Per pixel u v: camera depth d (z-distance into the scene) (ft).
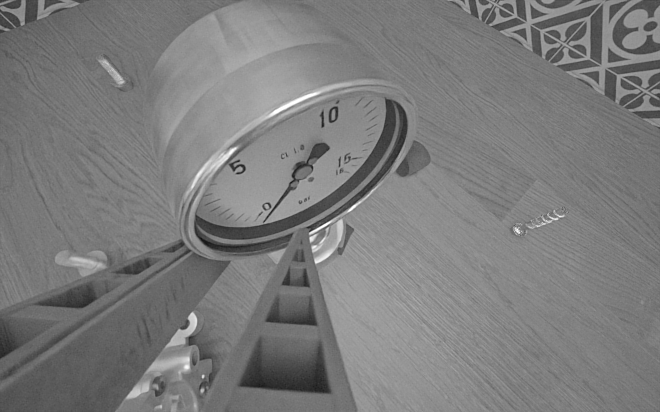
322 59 0.172
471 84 1.607
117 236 1.132
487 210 1.272
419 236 1.201
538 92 1.609
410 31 1.779
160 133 0.197
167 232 1.150
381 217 1.229
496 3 1.741
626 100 1.569
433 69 1.643
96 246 1.111
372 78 0.177
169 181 0.187
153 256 0.235
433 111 1.505
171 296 0.224
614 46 1.468
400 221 1.226
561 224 1.262
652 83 1.449
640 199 1.341
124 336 0.175
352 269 1.127
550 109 1.558
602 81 1.595
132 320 0.182
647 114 1.540
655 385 1.010
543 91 1.615
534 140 1.458
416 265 1.148
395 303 1.081
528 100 1.578
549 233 1.240
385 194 1.278
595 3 1.421
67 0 1.672
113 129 1.347
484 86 1.606
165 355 0.770
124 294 0.178
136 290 0.186
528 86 1.626
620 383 1.007
